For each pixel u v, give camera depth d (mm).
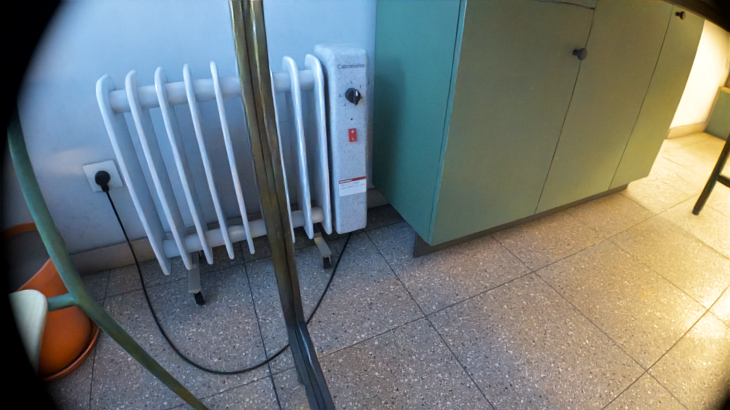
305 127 1027
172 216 754
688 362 754
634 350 793
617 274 1033
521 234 1195
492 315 886
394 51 897
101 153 797
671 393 687
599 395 696
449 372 745
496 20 671
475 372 746
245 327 817
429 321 863
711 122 2461
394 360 765
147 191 784
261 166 413
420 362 763
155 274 944
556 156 1012
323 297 913
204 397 661
